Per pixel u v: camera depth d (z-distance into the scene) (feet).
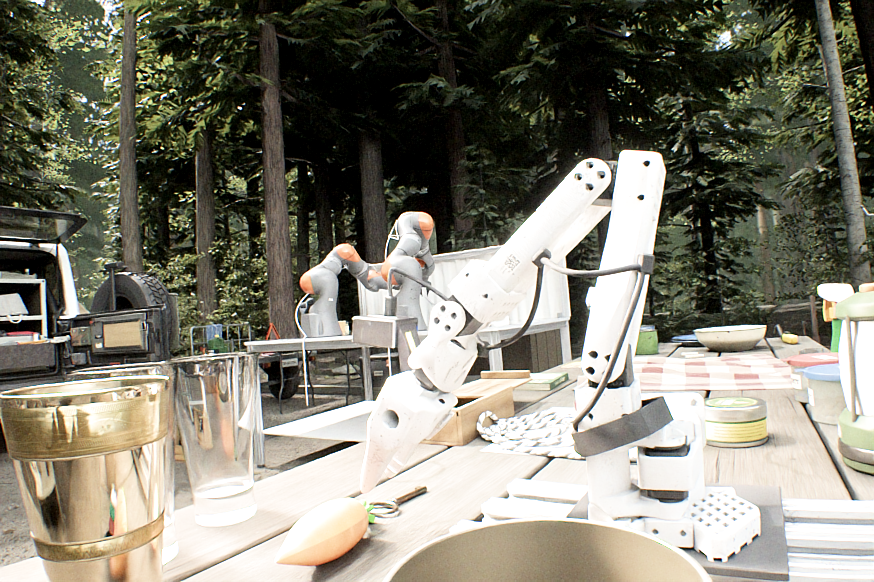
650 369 3.924
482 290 1.136
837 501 1.127
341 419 12.191
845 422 1.497
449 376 1.249
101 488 0.780
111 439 0.790
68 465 0.754
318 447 12.743
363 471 1.302
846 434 1.489
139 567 0.828
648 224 0.985
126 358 11.890
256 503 1.721
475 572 0.558
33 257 14.117
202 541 1.405
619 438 0.991
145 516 0.844
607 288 0.989
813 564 0.872
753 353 4.779
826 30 18.958
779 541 0.949
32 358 12.025
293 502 1.714
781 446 1.831
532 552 0.571
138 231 35.417
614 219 1.011
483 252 12.942
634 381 1.083
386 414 1.241
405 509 1.585
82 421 0.761
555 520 0.571
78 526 0.762
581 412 1.011
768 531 1.000
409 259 9.586
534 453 2.067
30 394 0.901
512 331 8.923
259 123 41.000
